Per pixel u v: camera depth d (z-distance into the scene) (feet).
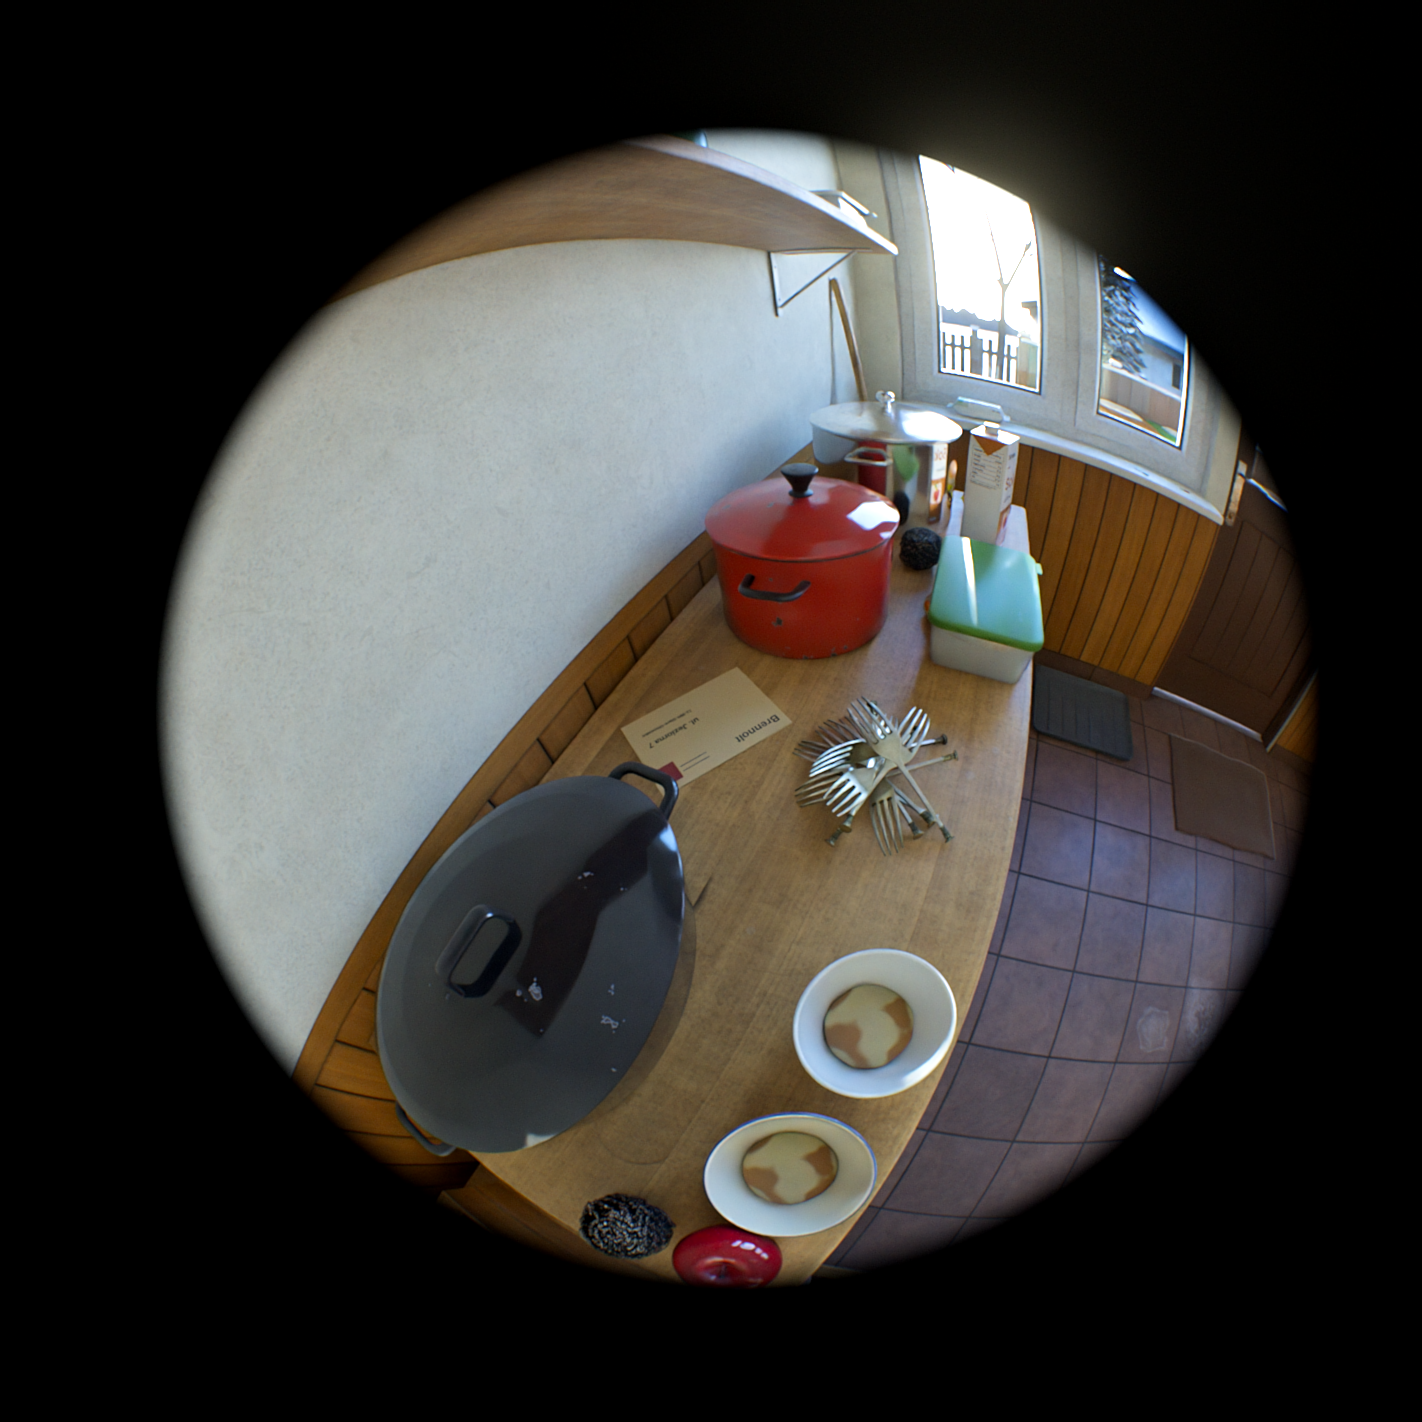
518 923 0.911
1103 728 4.494
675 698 1.924
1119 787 3.982
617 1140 0.851
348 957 0.972
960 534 2.429
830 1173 0.703
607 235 0.942
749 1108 0.917
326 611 0.817
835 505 1.716
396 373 0.720
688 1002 1.147
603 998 0.831
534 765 1.698
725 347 1.906
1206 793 3.559
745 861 1.431
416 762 1.198
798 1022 0.941
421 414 0.855
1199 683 4.186
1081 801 3.993
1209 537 2.825
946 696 1.769
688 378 1.773
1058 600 4.597
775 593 1.610
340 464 0.707
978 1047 2.707
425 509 1.000
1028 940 3.227
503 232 0.576
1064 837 3.786
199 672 0.484
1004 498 2.099
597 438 1.476
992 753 1.566
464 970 0.827
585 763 1.754
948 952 1.142
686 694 1.921
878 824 1.457
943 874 1.308
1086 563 4.080
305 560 0.716
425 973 0.823
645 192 0.579
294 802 0.804
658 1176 0.769
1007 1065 2.520
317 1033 0.773
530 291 0.919
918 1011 0.993
